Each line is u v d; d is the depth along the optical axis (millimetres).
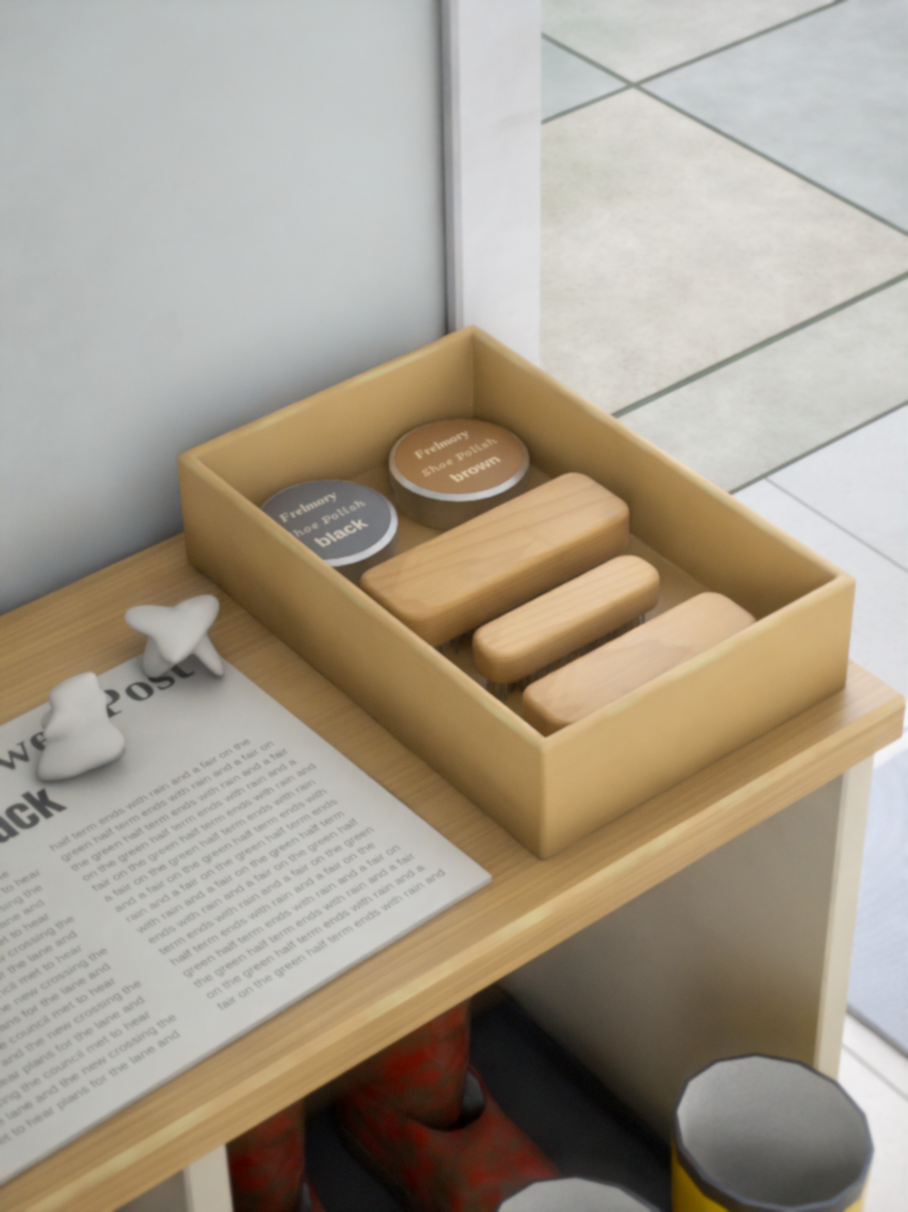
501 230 1475
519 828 1226
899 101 2731
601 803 1228
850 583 1272
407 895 1201
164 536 1446
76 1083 1117
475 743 1227
